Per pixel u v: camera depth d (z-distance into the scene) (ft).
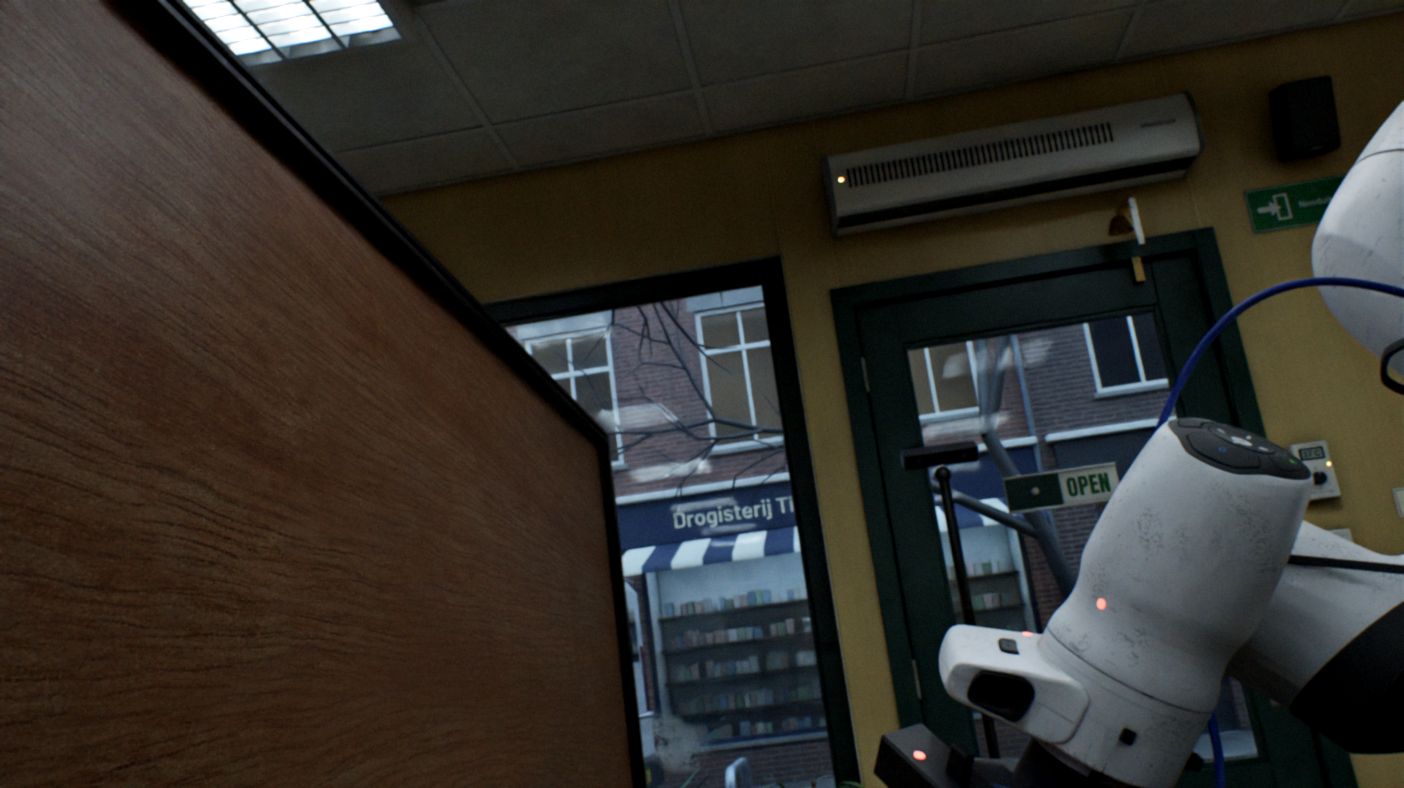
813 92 10.898
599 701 5.597
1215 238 10.564
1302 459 9.964
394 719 3.026
